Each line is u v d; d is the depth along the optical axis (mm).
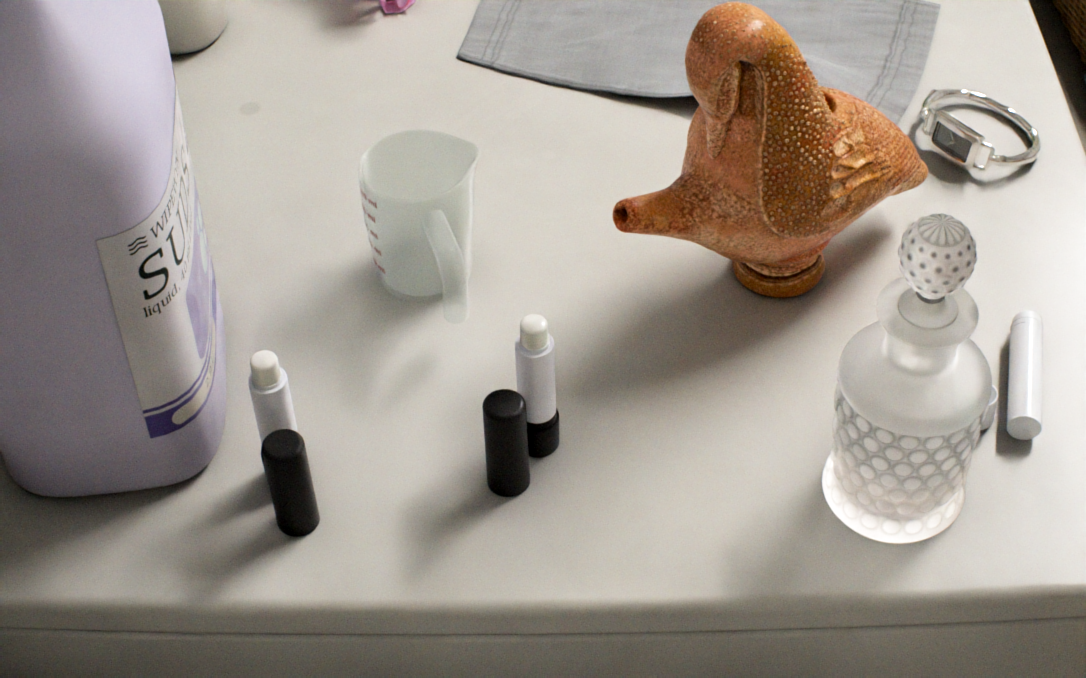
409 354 797
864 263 835
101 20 626
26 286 643
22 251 630
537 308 817
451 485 741
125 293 655
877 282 825
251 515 730
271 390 697
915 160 808
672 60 952
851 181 765
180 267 678
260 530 725
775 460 746
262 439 720
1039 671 730
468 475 745
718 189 754
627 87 932
